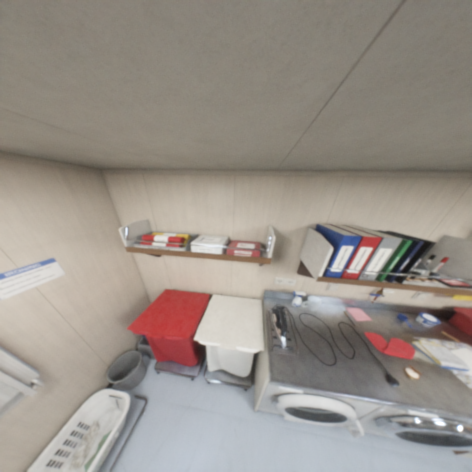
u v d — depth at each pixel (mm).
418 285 635
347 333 885
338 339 846
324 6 107
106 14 116
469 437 640
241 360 957
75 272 811
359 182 727
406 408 575
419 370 702
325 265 653
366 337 863
